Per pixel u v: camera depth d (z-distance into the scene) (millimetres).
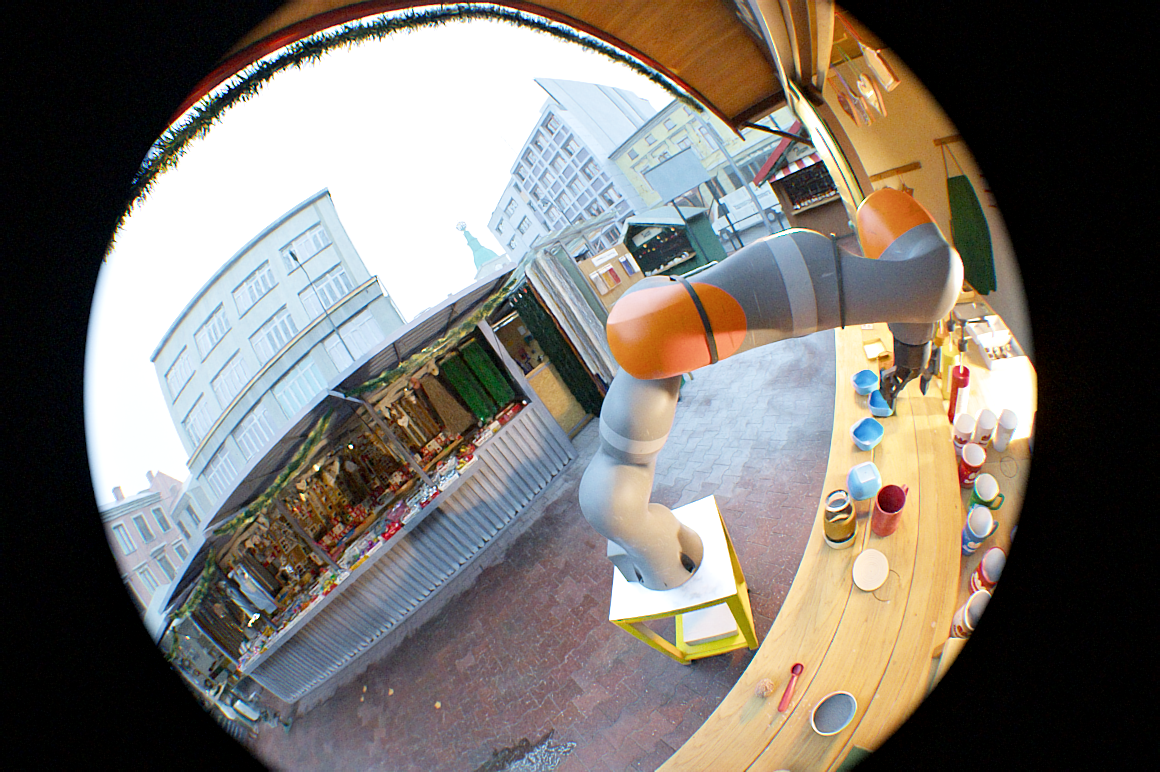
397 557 2368
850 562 313
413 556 2473
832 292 194
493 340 3128
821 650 217
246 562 2363
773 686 217
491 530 2933
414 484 3173
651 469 603
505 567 2418
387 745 688
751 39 347
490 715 974
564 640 1397
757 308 249
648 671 951
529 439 3266
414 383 2807
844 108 257
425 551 2534
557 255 2641
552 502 3018
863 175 407
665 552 621
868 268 149
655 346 300
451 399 3274
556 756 616
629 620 632
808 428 1596
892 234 124
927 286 97
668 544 621
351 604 1979
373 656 1790
